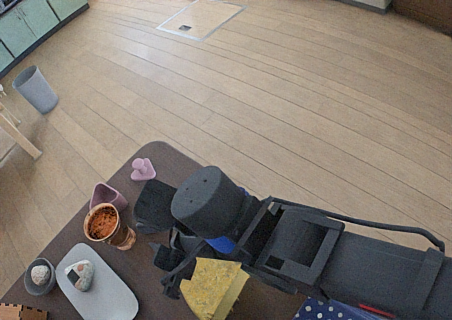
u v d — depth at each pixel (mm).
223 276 519
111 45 2759
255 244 279
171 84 2188
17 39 3007
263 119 1821
